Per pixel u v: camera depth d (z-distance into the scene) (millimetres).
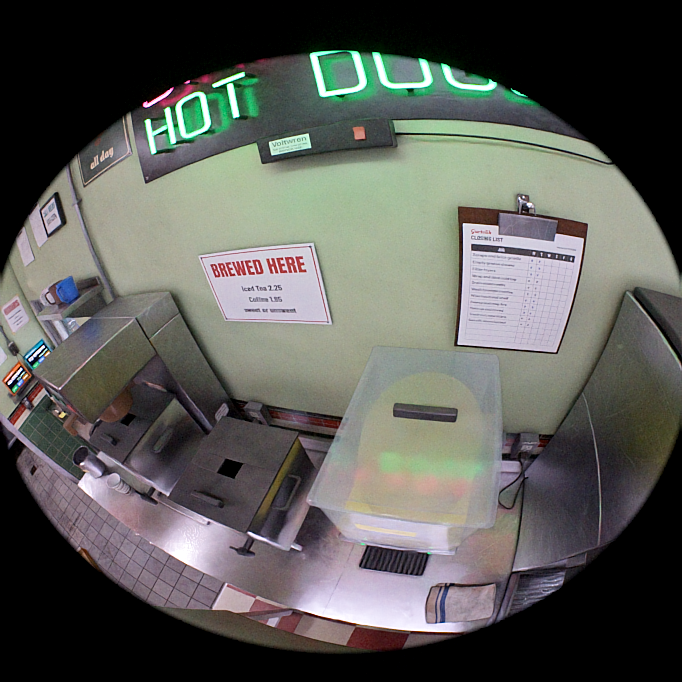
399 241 526
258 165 472
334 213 519
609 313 462
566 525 446
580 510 418
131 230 661
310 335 764
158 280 776
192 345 860
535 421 753
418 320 641
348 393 888
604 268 406
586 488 435
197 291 764
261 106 363
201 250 660
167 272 743
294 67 284
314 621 1037
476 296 516
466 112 299
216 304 779
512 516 789
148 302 710
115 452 665
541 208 386
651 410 286
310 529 887
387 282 598
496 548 703
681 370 217
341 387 877
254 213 556
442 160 388
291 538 704
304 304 689
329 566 757
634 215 298
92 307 899
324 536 860
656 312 298
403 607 587
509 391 704
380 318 667
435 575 673
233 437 714
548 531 522
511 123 285
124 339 622
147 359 699
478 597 546
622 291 416
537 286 458
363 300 646
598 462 426
